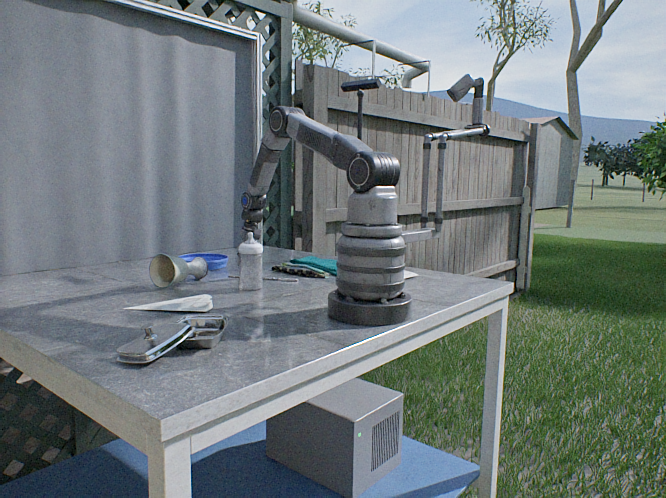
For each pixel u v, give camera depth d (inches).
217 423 31.26
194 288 59.24
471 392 115.20
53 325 44.26
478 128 59.34
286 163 105.81
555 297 212.66
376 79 73.85
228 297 55.24
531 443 93.77
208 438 30.85
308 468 67.10
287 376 35.03
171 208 81.77
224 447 74.38
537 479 80.93
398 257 46.70
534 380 125.14
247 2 93.97
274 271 70.34
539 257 309.85
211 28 83.29
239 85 89.85
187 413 29.01
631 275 263.66
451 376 121.81
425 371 129.74
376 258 45.67
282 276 67.01
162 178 80.31
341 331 43.92
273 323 45.93
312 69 104.63
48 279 62.79
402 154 142.16
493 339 65.90
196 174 84.88
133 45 74.46
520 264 218.01
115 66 72.77
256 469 68.99
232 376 33.82
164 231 81.47
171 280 60.85
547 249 347.94
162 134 79.53
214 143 86.83
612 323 175.73
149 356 35.18
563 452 92.49
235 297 55.29
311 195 108.08
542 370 131.37
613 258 313.36
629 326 172.39
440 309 51.73
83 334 41.96
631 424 103.49
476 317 58.85
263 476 67.42
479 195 184.09
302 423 67.02
